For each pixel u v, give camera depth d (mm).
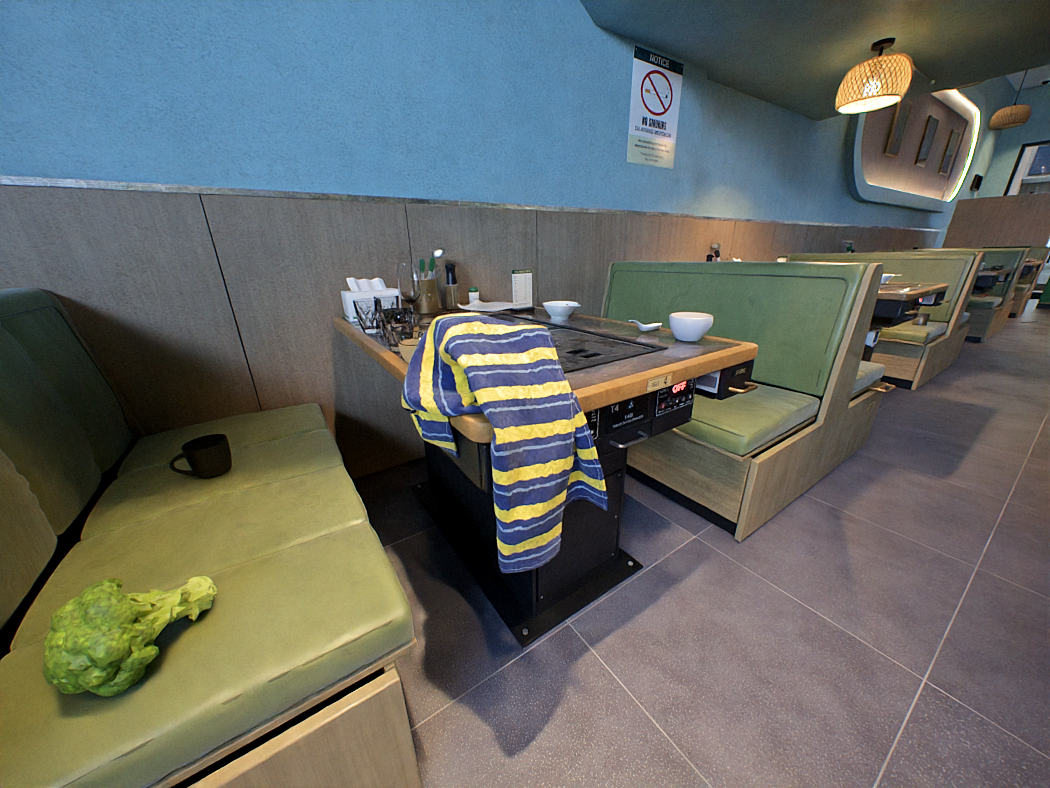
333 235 1444
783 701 862
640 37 1928
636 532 1392
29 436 777
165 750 465
